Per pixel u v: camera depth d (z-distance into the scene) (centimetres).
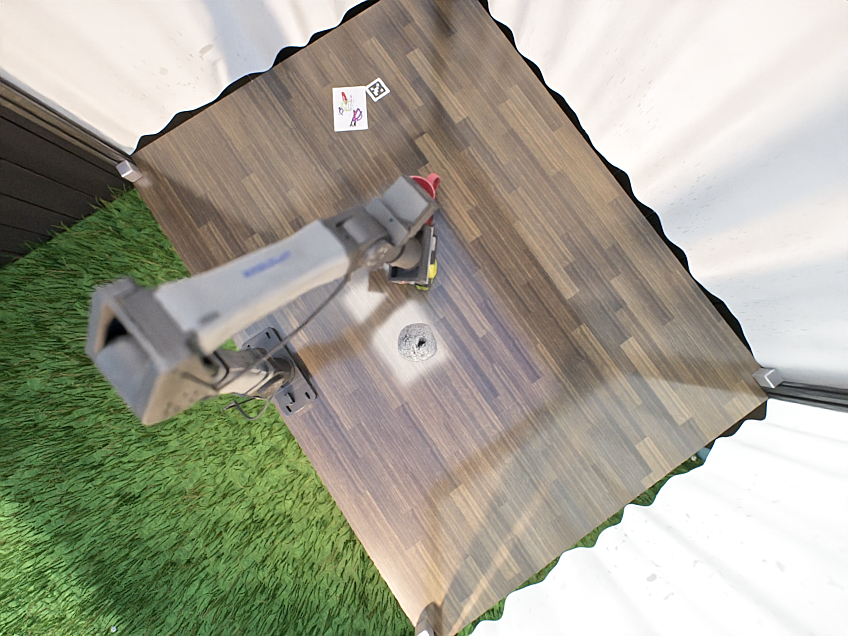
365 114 71.8
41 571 123.9
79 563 125.6
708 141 51.7
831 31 35.6
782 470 53.3
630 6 50.8
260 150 71.0
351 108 71.9
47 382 134.7
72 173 123.6
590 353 67.2
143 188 70.2
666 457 65.4
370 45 73.3
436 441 65.6
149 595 127.8
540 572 126.9
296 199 70.1
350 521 64.2
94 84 57.8
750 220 54.1
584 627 51.0
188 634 124.3
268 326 67.6
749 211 53.1
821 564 40.7
